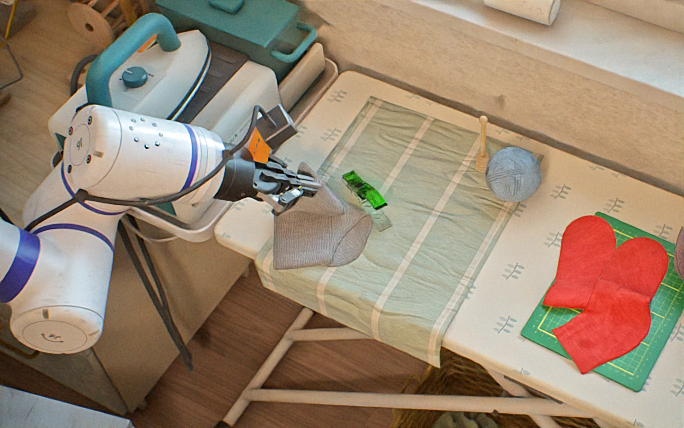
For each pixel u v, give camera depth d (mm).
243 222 1528
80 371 2152
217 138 1318
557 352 1389
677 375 1370
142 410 2333
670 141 1546
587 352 1385
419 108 1661
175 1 1637
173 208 1528
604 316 1417
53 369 2249
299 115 1703
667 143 1552
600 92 1541
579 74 1490
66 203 1227
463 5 1540
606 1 1521
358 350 2420
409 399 1884
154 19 1469
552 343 1397
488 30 1514
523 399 1680
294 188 1406
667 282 1454
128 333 2138
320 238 1496
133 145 1215
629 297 1408
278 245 1491
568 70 1495
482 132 1519
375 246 1498
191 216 1539
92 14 1774
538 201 1546
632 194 1552
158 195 1271
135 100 1474
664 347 1396
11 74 1938
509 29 1508
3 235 1167
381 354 2413
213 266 2353
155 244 2104
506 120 1696
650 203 1542
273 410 2330
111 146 1196
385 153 1603
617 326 1409
